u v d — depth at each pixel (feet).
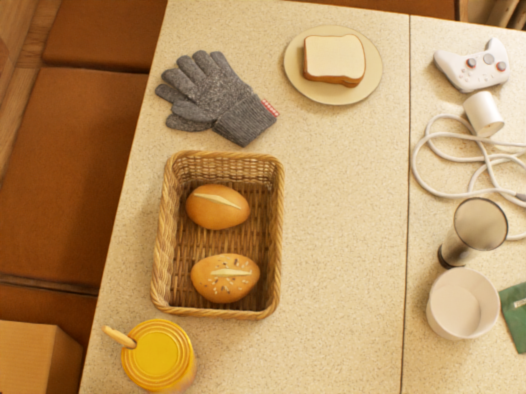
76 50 5.252
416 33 4.144
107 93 5.063
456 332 3.270
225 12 4.208
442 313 3.314
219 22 4.171
